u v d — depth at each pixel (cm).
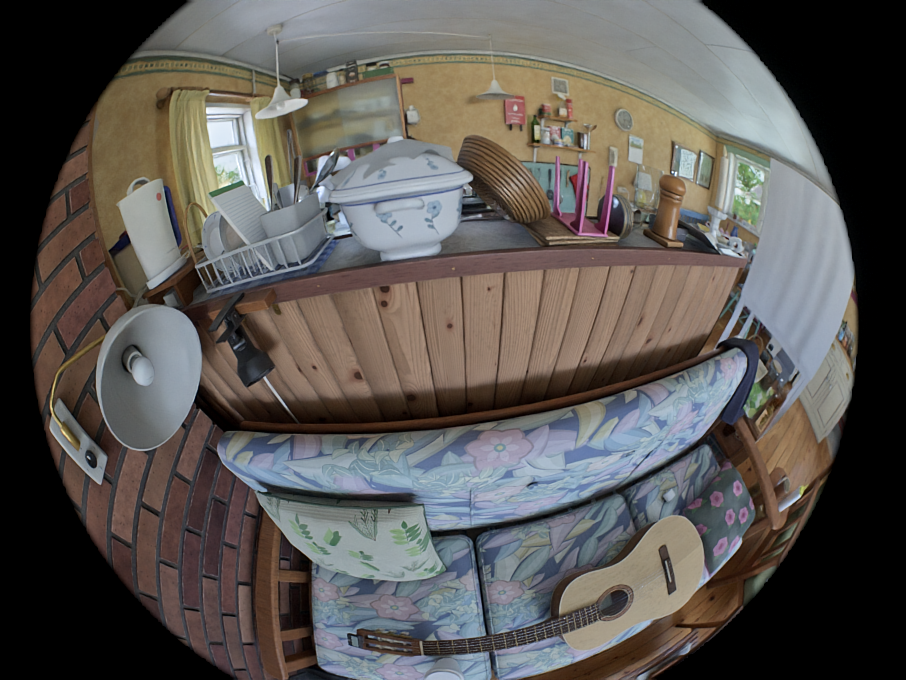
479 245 39.4
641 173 177.7
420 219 29.1
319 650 20.4
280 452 39.8
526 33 84.4
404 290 39.1
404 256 36.3
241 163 101.5
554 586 39.6
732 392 45.5
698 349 61.1
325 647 22.1
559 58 117.9
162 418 23.4
